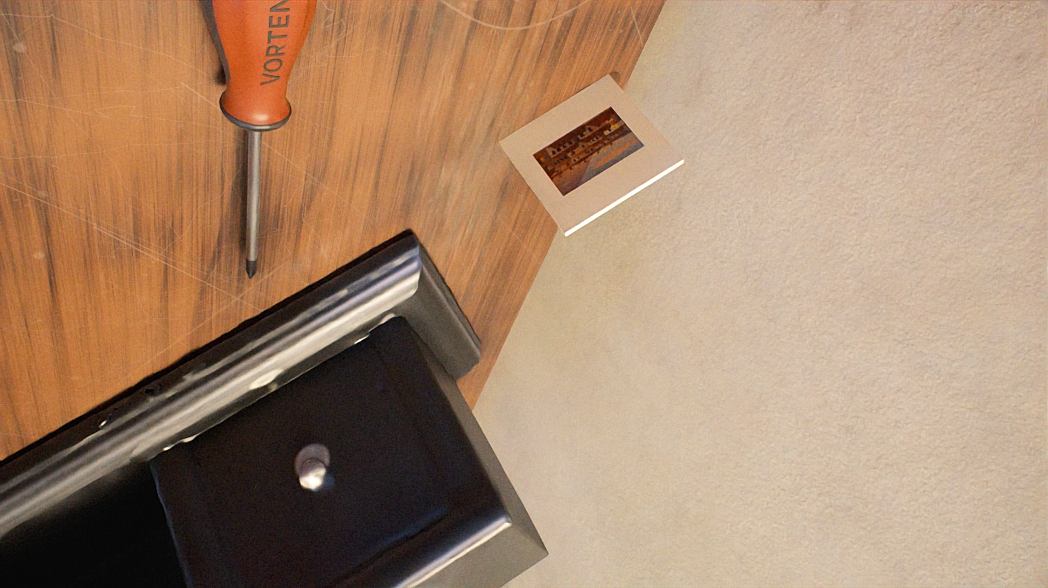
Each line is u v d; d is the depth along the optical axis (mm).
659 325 360
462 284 359
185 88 214
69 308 253
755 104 293
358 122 253
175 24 199
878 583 291
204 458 302
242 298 290
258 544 283
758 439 324
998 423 244
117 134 214
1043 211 222
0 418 276
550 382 448
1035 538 243
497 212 330
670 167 273
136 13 193
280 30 185
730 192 310
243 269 278
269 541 283
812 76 272
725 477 345
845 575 303
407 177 284
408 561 267
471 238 335
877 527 287
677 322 350
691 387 351
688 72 317
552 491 470
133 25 194
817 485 305
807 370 297
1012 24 220
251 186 233
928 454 265
